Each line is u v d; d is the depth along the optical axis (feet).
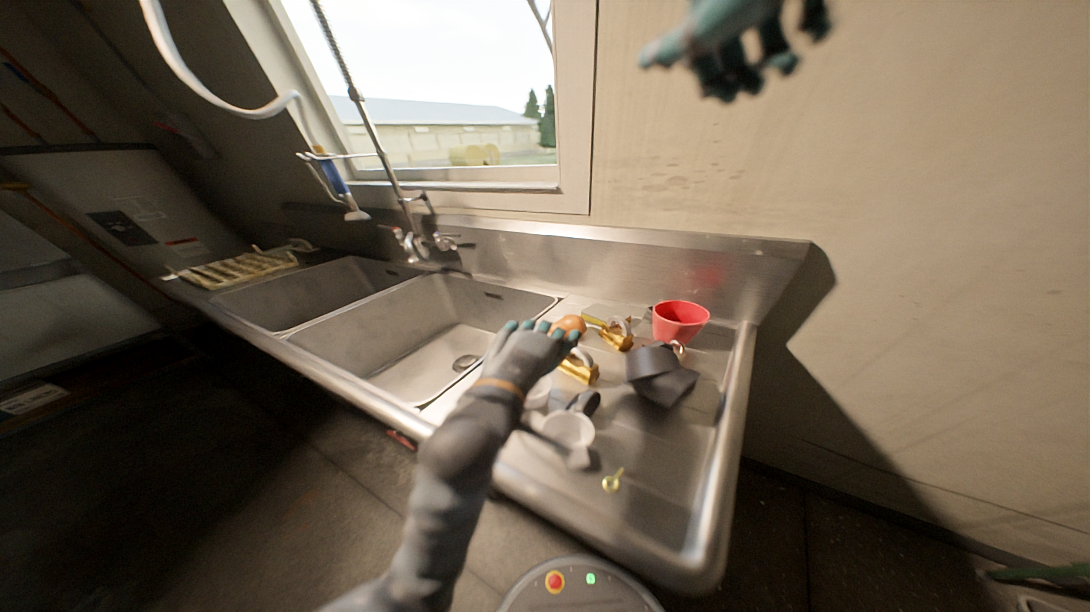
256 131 3.763
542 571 2.495
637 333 2.226
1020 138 1.197
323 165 2.292
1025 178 1.258
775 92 1.427
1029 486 2.177
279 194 4.676
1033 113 1.146
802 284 1.961
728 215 1.887
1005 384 1.807
